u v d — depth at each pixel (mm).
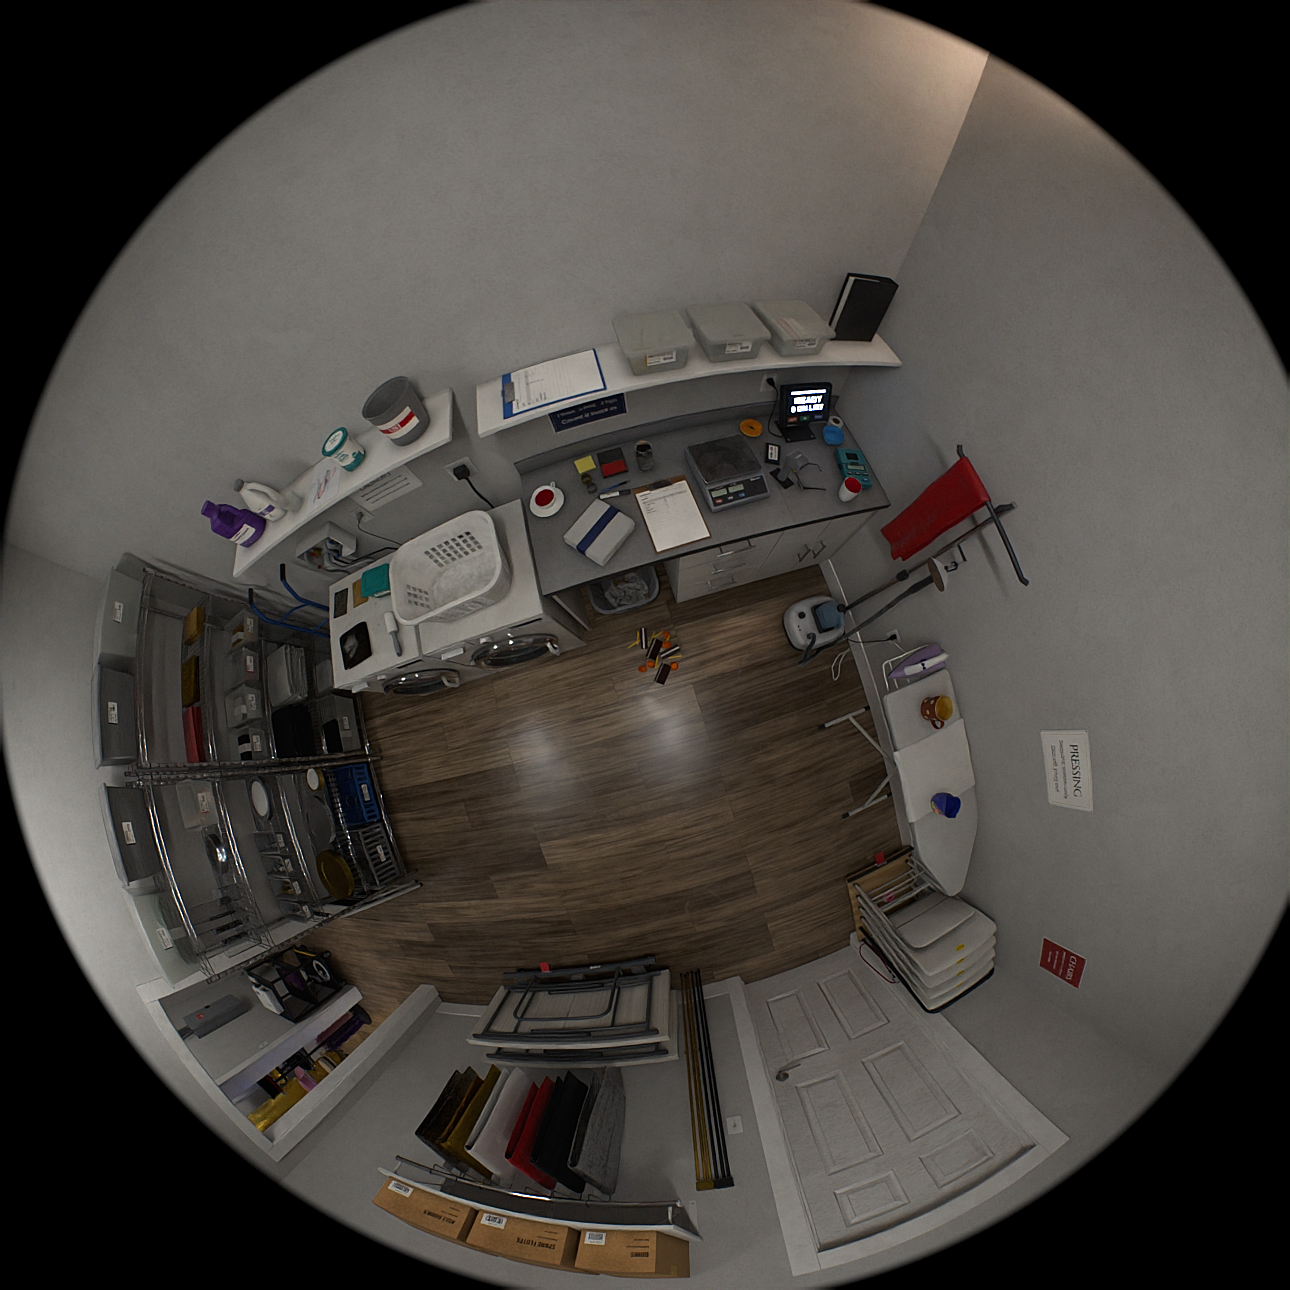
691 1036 1326
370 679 1486
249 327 317
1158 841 336
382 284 482
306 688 1677
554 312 815
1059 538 700
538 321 828
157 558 599
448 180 293
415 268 491
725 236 657
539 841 2085
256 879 971
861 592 1998
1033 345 492
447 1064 1081
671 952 1942
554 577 1424
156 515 473
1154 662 428
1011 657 1021
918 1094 533
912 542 1153
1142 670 472
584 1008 1474
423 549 1318
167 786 618
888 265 739
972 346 697
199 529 715
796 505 1475
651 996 1529
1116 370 290
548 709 2232
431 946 1898
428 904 1971
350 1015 1612
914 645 1632
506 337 843
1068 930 614
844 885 2009
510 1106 670
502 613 1463
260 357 421
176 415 309
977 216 337
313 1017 1066
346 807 1847
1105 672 611
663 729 2210
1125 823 489
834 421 1544
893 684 1906
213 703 1099
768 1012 1524
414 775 2148
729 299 906
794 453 1311
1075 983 452
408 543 1260
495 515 1543
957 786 1288
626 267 722
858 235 629
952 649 1357
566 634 1894
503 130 213
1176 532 297
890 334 996
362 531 1286
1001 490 868
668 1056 1147
